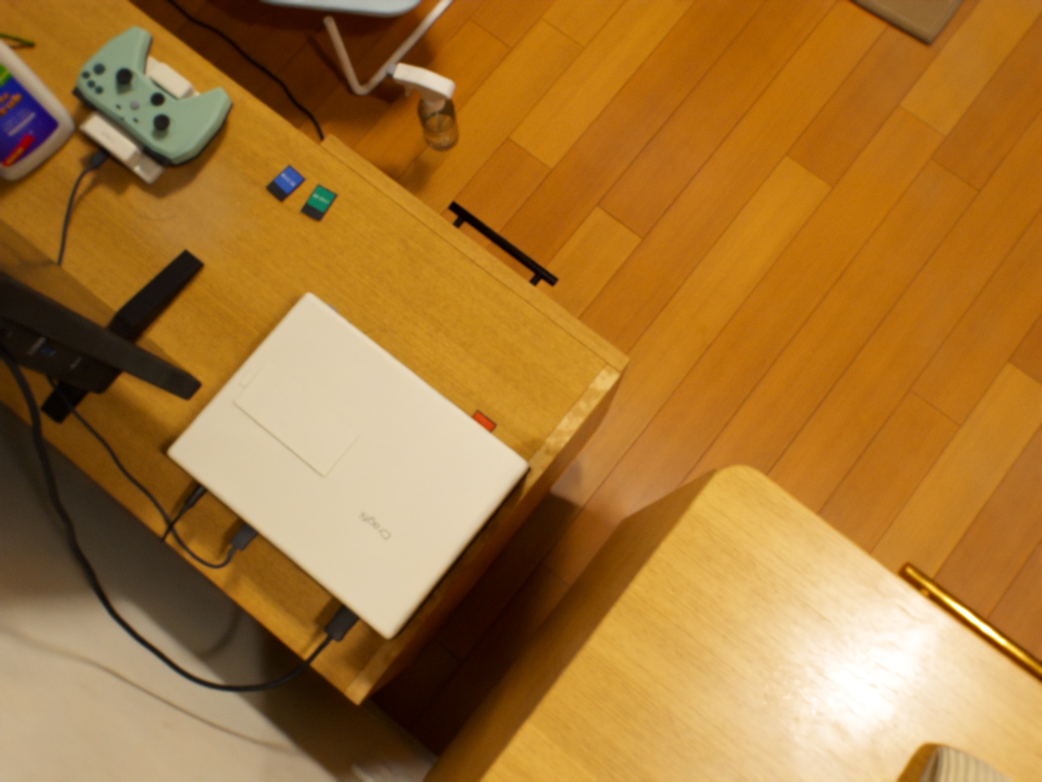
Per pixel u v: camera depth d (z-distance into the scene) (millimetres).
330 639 827
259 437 850
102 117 961
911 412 1366
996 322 1391
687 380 1380
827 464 1352
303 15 1510
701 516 549
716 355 1387
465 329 925
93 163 938
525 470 844
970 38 1485
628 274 1414
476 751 690
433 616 931
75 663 750
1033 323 1390
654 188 1441
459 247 947
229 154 966
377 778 1000
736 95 1471
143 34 954
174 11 1514
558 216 1434
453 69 1487
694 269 1414
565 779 521
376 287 935
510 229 1431
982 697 527
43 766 590
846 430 1362
